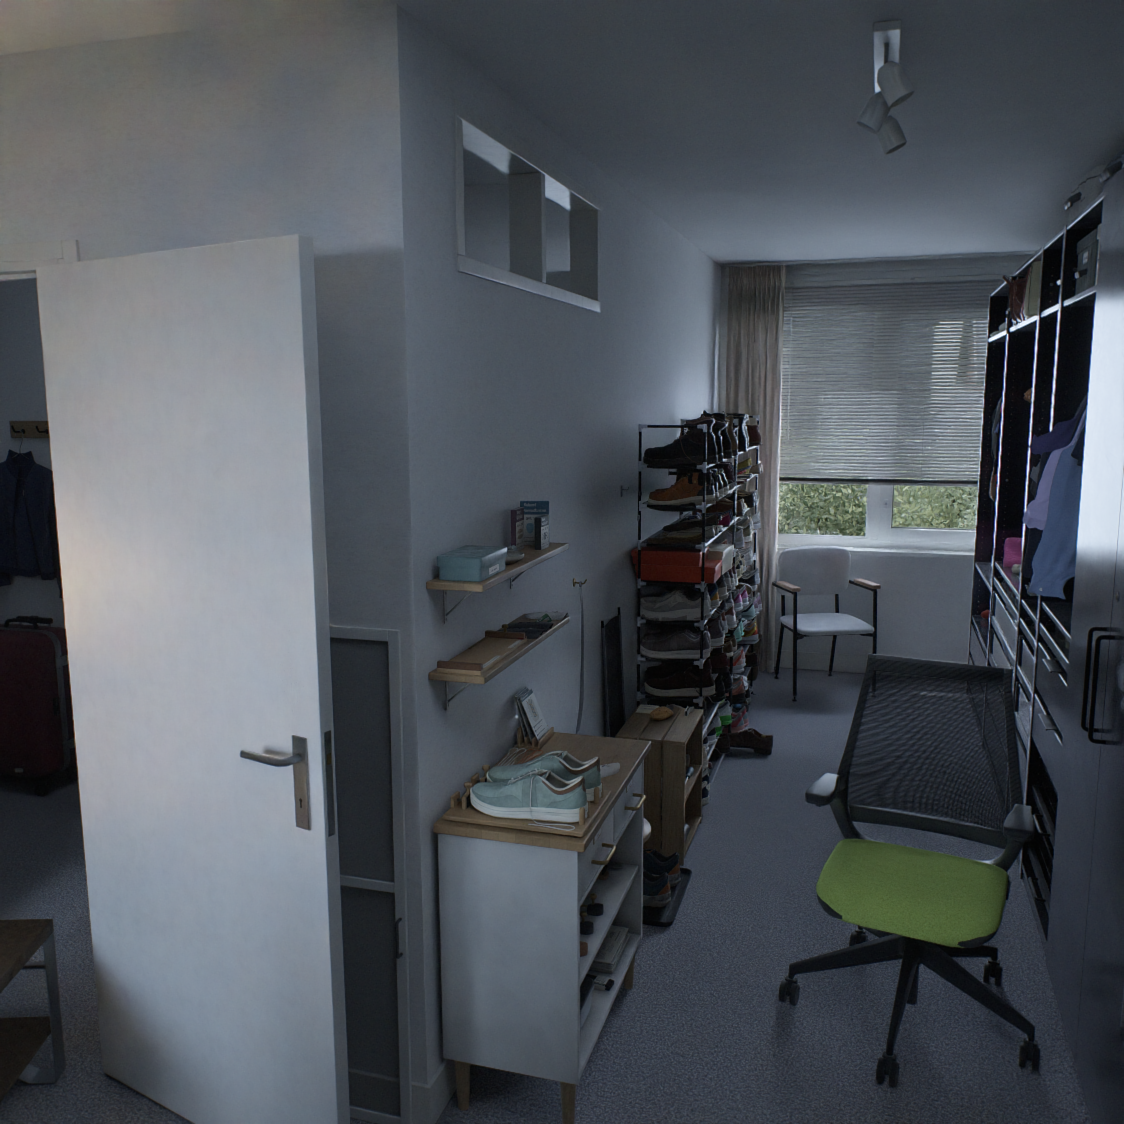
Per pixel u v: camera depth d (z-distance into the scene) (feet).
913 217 15.662
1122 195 8.381
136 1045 8.691
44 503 15.680
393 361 7.434
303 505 6.734
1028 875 12.181
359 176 7.294
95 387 7.749
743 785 15.658
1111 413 8.436
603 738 10.097
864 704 10.240
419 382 7.622
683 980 10.447
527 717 9.933
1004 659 16.276
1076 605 9.521
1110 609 8.174
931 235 17.450
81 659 8.342
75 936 11.379
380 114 7.176
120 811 8.342
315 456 6.707
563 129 10.369
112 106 7.803
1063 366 11.568
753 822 14.299
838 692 20.516
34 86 7.982
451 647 8.419
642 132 10.507
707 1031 9.606
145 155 7.783
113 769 8.313
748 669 19.882
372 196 7.288
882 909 8.949
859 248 18.948
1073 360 11.529
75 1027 9.730
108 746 8.306
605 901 9.431
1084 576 9.221
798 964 10.021
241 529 7.090
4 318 15.625
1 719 15.288
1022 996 10.132
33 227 8.185
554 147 10.465
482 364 8.816
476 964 8.224
